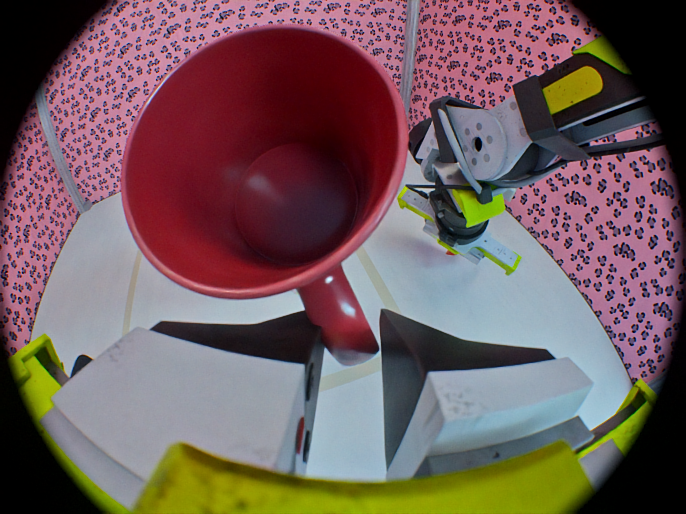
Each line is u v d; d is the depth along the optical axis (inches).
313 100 3.61
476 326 12.63
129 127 18.84
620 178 8.24
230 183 5.17
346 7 17.97
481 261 16.01
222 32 16.25
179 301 13.37
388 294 14.17
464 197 7.41
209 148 3.76
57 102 10.10
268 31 2.00
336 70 2.56
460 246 11.34
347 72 2.47
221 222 4.69
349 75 2.50
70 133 14.09
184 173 3.31
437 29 18.29
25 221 9.70
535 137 4.05
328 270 2.07
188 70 2.08
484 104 18.35
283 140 5.39
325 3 17.07
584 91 2.24
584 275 13.24
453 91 21.29
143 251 1.99
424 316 13.19
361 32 20.97
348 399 10.23
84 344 10.15
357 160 4.56
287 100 3.71
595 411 7.41
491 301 13.74
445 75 21.17
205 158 3.80
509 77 14.17
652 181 5.48
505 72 14.25
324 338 2.62
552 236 15.99
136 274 14.58
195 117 2.92
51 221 14.47
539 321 12.52
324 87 3.11
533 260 16.18
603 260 11.21
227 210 5.18
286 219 5.67
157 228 2.41
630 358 8.14
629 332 8.63
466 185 7.60
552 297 13.72
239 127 4.04
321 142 5.36
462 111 6.04
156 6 10.04
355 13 18.81
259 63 2.61
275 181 5.62
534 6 7.15
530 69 11.76
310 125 4.63
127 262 15.36
